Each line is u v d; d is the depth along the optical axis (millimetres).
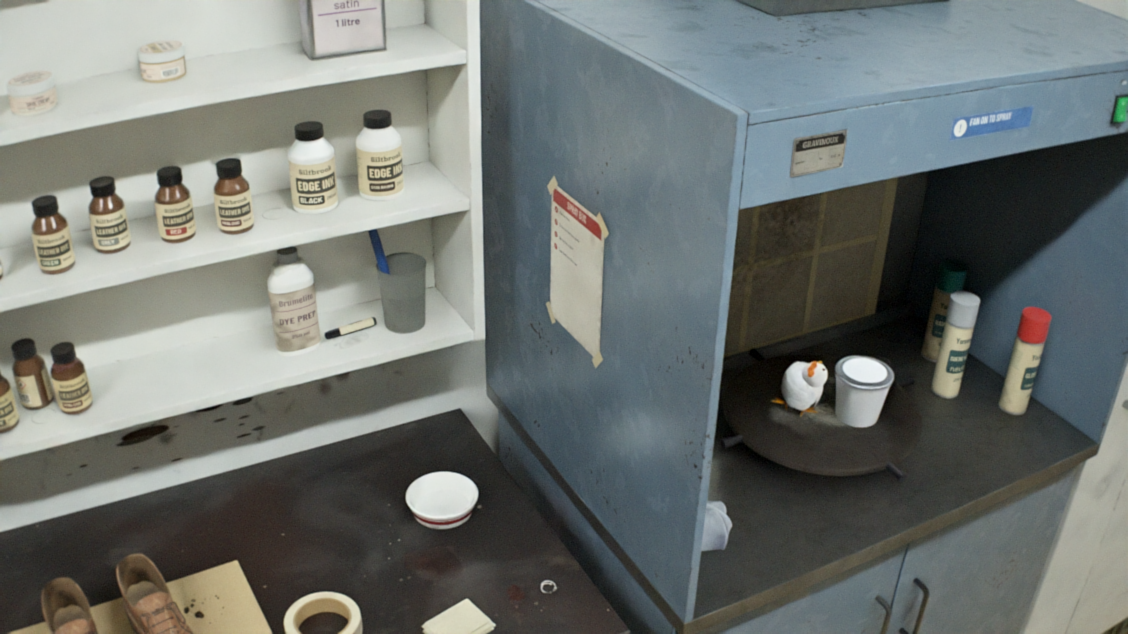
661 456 1416
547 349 1672
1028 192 1852
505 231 1714
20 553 1579
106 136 1423
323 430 1842
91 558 1582
